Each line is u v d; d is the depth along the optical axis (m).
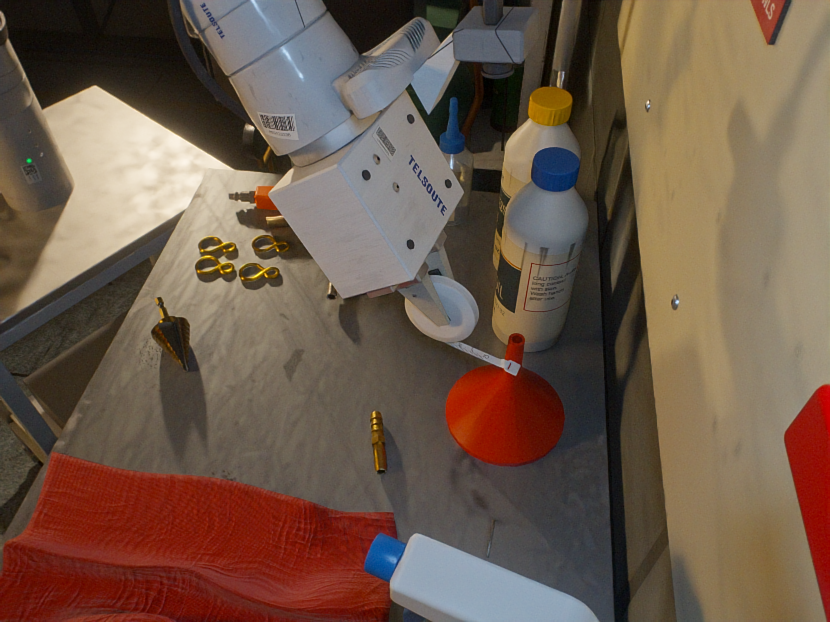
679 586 0.286
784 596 0.195
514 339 0.522
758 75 0.258
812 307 0.196
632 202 0.633
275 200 0.415
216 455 0.566
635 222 0.610
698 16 0.351
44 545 0.501
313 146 0.404
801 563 0.187
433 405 0.597
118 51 2.647
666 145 0.390
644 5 0.502
